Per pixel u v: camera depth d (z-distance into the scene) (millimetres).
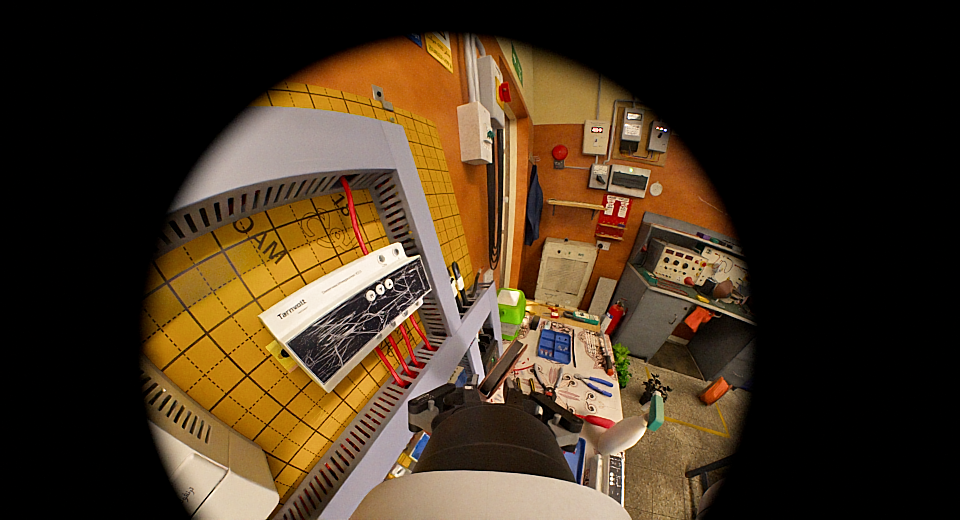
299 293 116
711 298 839
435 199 303
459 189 436
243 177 60
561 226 1628
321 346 117
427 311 294
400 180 165
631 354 1518
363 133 114
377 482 189
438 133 291
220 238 85
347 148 109
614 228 1342
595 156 1036
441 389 160
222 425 92
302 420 164
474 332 379
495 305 481
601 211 1316
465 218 515
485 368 454
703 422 847
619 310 1372
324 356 120
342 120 95
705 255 854
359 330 143
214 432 77
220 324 97
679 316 1004
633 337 1366
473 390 148
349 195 146
